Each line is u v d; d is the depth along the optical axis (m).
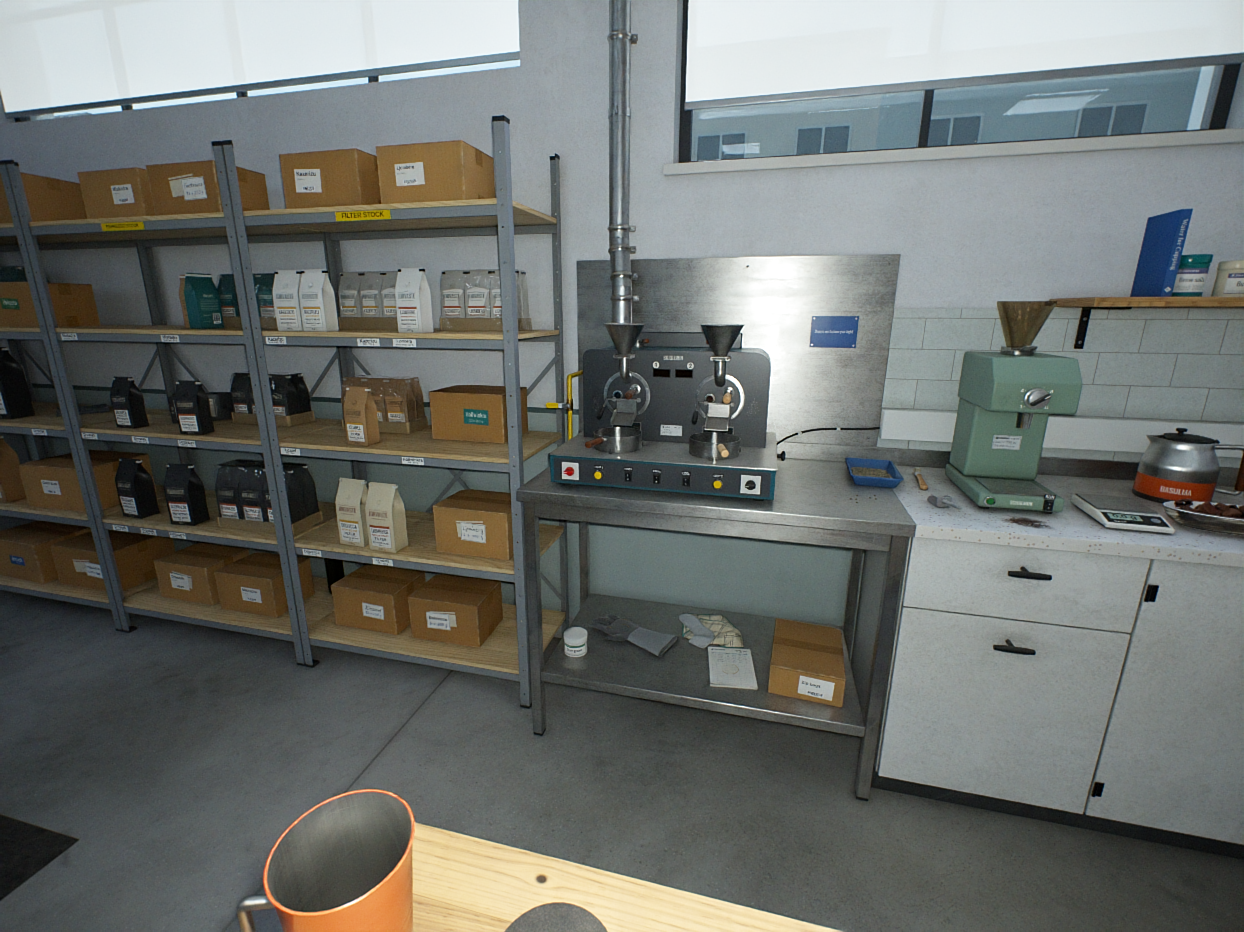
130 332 2.143
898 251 1.835
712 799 1.709
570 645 1.968
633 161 1.972
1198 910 1.396
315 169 1.853
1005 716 1.525
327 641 2.282
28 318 2.358
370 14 2.151
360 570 2.460
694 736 1.961
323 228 2.179
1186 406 1.734
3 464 2.622
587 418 1.914
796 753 1.887
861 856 1.532
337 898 0.468
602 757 1.869
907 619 1.527
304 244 2.382
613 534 2.350
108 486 2.571
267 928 1.352
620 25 1.781
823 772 1.810
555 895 0.508
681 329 2.065
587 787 1.752
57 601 2.857
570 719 2.042
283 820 1.637
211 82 2.389
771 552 2.196
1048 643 1.450
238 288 1.962
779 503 1.594
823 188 1.845
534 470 2.370
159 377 2.768
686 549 2.284
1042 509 1.499
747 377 1.747
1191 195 1.615
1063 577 1.402
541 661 1.900
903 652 1.553
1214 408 1.717
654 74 1.888
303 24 2.227
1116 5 1.613
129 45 2.444
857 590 2.091
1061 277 1.741
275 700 2.138
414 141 2.152
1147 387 1.747
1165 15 1.592
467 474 2.458
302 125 2.252
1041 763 1.532
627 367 1.789
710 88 1.923
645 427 1.870
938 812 1.667
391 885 0.402
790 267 1.921
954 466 1.763
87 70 2.529
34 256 2.163
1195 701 1.396
